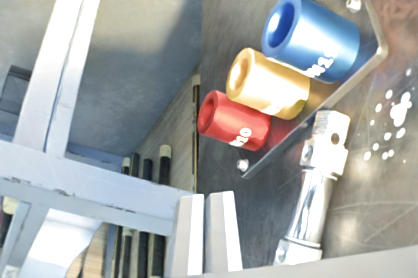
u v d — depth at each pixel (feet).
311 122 1.117
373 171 0.894
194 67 3.296
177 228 0.434
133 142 4.011
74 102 1.663
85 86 3.441
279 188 1.180
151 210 1.583
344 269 0.284
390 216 0.821
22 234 1.717
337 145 0.963
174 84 3.435
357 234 0.885
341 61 0.993
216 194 0.498
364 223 0.876
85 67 3.282
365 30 0.987
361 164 0.931
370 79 0.974
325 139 0.954
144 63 3.260
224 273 0.296
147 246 3.122
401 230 0.787
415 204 0.775
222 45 1.801
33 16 2.892
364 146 0.938
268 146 1.232
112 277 3.473
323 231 0.980
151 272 2.752
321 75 1.026
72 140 3.985
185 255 0.386
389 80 0.919
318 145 0.946
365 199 0.893
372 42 0.956
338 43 0.974
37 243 5.241
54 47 1.846
